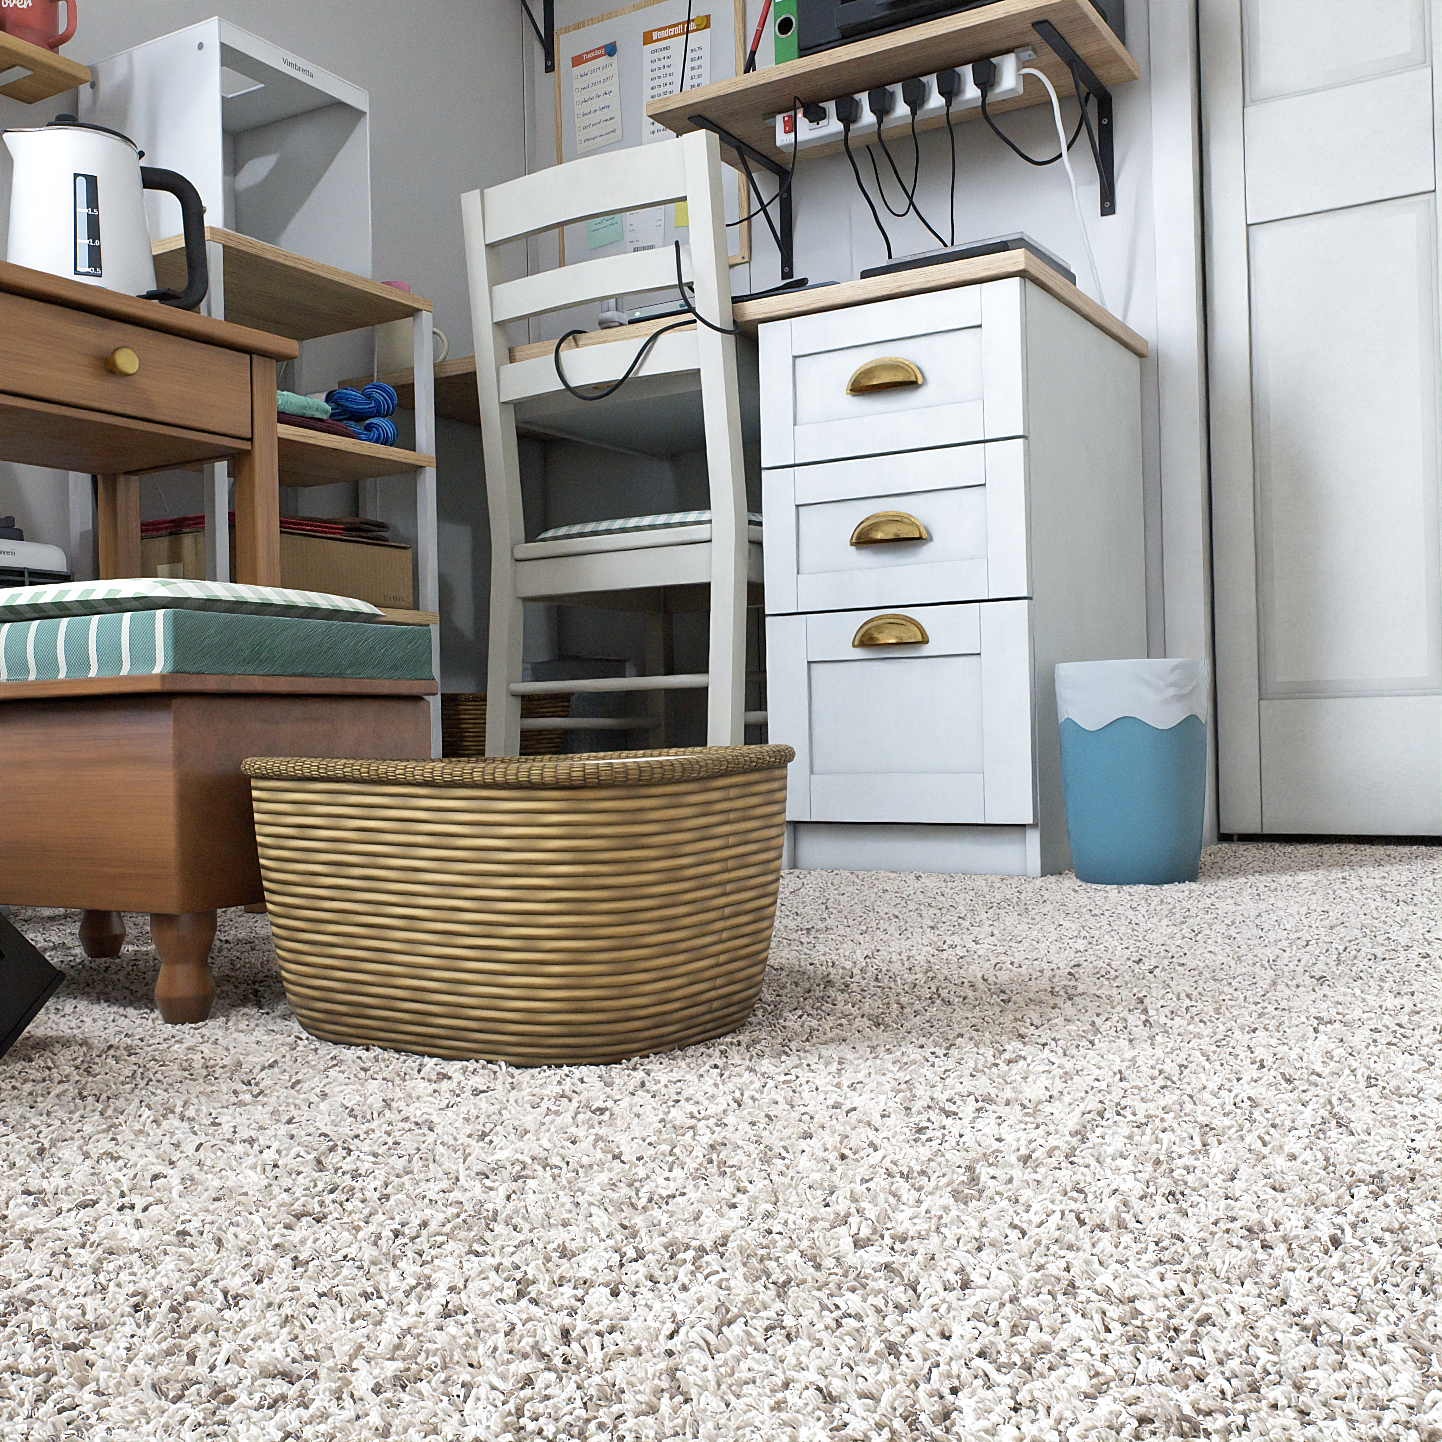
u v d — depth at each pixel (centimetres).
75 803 100.4
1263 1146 65.9
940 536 184.7
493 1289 50.7
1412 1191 58.2
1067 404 192.0
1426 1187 59.1
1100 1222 55.8
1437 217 206.4
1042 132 231.4
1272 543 218.1
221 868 98.8
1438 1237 53.2
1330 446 213.8
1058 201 230.2
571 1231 56.3
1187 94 219.4
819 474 192.4
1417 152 207.6
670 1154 66.1
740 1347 44.7
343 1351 45.2
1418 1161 62.7
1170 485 220.7
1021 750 178.7
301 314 212.5
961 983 108.1
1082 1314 47.9
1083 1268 50.6
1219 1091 73.8
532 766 80.7
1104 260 226.6
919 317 185.0
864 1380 42.3
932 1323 46.3
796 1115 71.4
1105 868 170.5
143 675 94.9
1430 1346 43.5
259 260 188.2
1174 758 167.9
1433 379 207.5
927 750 185.8
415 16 255.1
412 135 253.8
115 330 146.8
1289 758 217.0
